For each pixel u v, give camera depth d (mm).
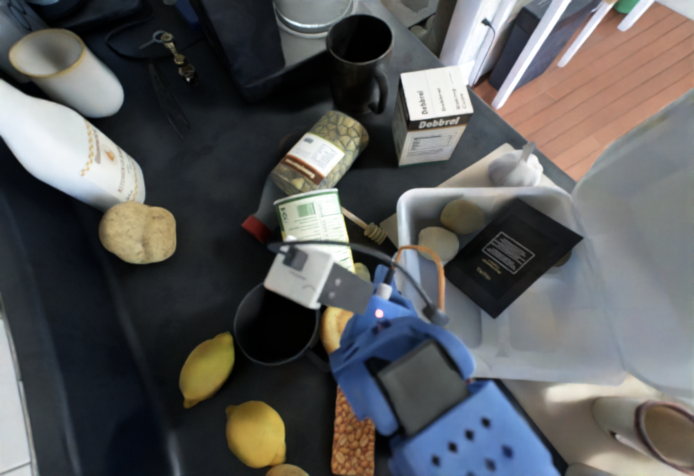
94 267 381
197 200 429
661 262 301
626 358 300
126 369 331
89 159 347
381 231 383
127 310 375
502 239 354
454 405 123
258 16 383
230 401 336
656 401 275
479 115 465
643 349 294
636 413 275
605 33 1760
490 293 337
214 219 417
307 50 471
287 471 274
